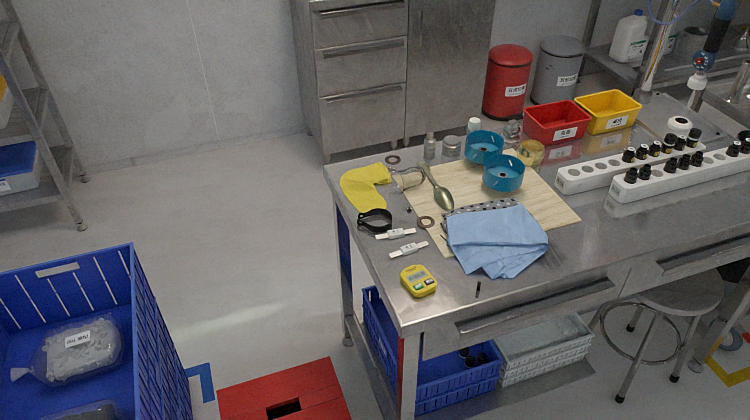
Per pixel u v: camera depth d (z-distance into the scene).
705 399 1.883
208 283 2.298
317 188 2.770
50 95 2.505
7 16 2.341
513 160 1.473
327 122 2.663
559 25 3.347
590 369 1.757
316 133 2.813
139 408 1.137
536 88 3.306
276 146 3.054
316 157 2.972
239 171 2.882
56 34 2.447
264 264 2.377
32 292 1.489
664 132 1.659
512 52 3.039
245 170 2.889
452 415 1.643
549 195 1.453
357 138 2.783
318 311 2.182
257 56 2.823
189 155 2.995
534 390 1.703
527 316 1.235
